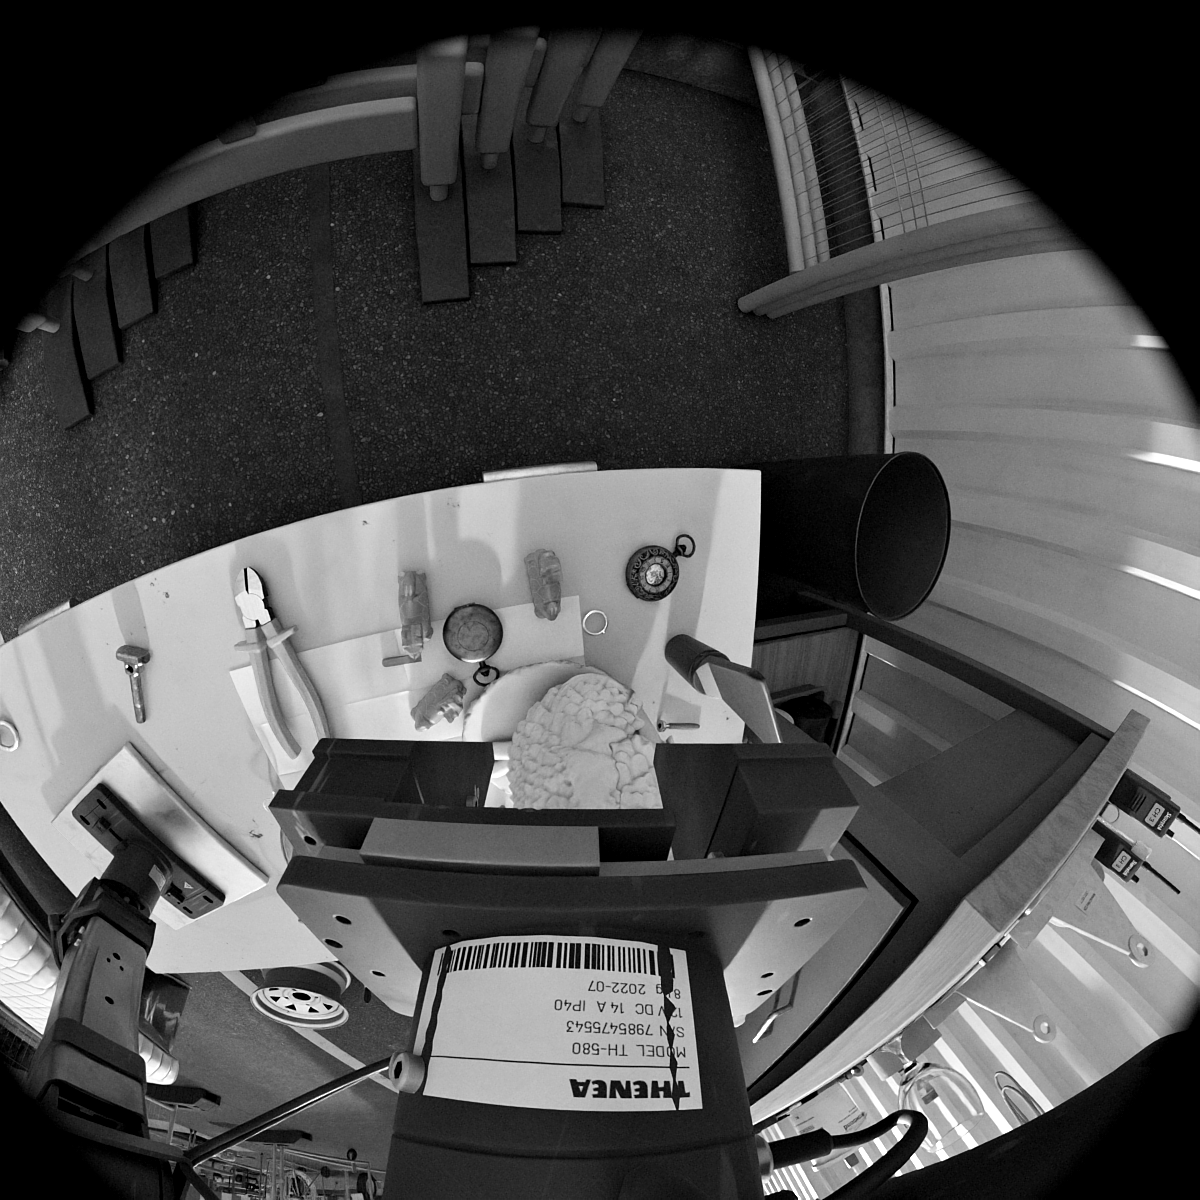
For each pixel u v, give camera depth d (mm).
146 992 932
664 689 399
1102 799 241
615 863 69
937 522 564
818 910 60
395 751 86
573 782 236
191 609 240
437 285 516
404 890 57
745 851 83
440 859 62
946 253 286
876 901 338
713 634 386
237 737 296
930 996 239
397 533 271
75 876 282
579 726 264
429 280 506
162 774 283
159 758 276
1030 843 233
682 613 367
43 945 485
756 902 57
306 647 285
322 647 289
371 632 297
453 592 303
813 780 83
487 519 285
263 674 268
